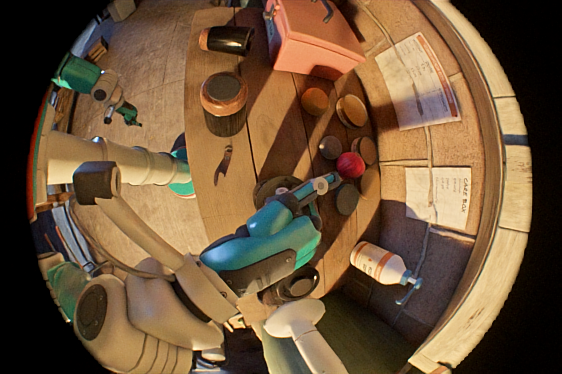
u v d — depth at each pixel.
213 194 0.289
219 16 0.229
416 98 0.237
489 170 0.070
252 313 0.334
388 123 0.364
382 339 0.221
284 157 0.332
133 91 0.740
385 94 0.332
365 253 0.376
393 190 0.406
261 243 0.067
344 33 0.213
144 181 0.359
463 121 0.136
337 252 0.407
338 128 0.376
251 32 0.220
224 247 0.065
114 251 0.764
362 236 0.439
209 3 0.753
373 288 0.517
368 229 0.446
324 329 0.331
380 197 0.456
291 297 0.230
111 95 0.133
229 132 0.258
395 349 0.160
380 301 0.463
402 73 0.240
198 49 0.237
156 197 0.939
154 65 0.767
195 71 0.247
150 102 0.834
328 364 0.108
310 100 0.303
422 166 0.289
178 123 0.954
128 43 0.511
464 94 0.102
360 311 0.393
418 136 0.279
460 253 0.167
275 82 0.311
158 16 0.541
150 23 0.538
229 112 0.183
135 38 0.533
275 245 0.068
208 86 0.155
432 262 0.258
